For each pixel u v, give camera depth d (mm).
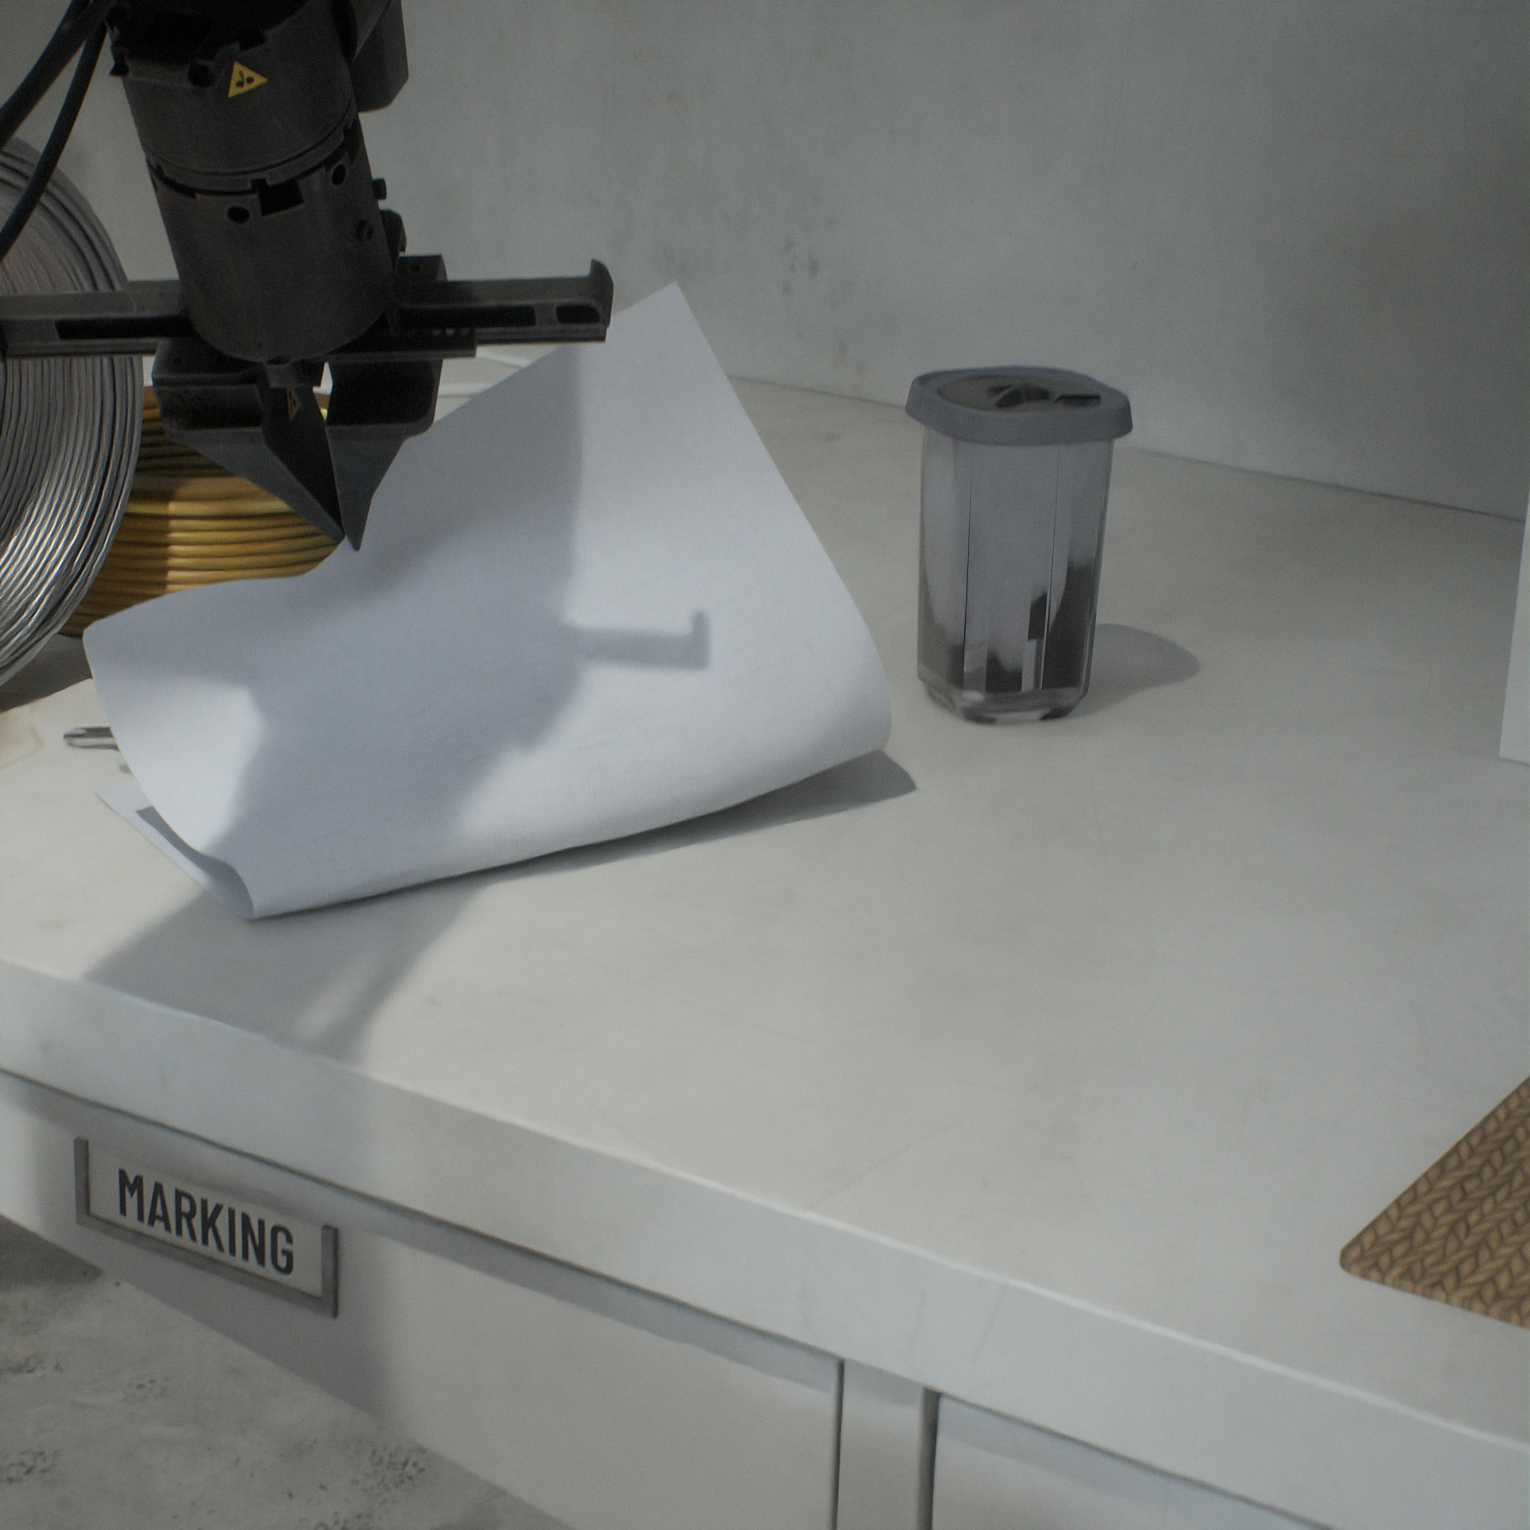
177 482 1184
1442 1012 930
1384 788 1098
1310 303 1436
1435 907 1002
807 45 1534
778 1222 810
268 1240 913
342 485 978
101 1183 943
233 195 888
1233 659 1221
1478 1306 770
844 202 1545
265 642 1030
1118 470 1466
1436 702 1183
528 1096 860
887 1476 818
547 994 920
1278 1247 797
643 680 1034
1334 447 1447
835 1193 815
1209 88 1435
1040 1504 798
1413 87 1387
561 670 1034
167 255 1719
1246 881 1017
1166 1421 765
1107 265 1482
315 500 989
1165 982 943
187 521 1175
